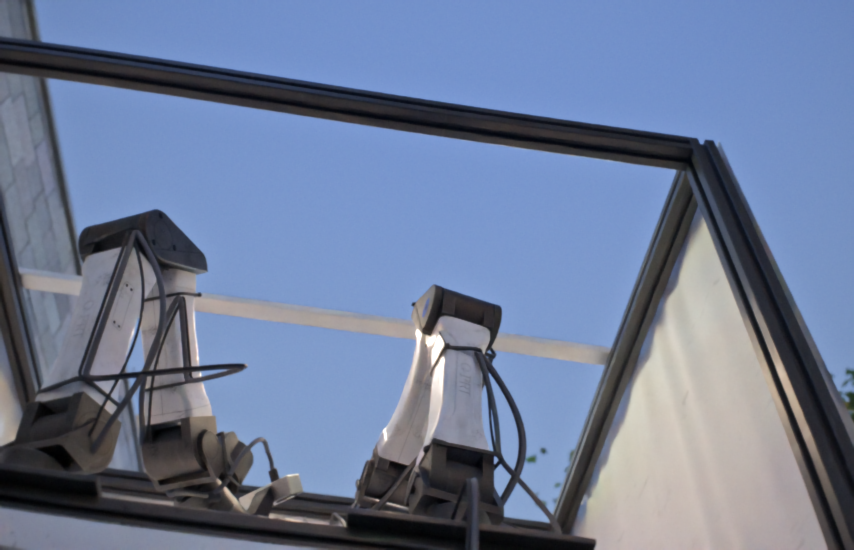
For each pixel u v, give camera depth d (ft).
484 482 2.556
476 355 2.972
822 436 2.513
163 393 3.100
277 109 3.951
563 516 5.787
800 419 2.598
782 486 2.931
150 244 2.988
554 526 2.875
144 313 3.180
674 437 4.204
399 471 3.478
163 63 3.925
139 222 3.003
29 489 2.027
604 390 5.009
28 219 22.426
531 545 2.091
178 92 3.923
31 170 22.320
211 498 3.113
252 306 4.900
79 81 3.912
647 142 3.970
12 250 4.695
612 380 4.954
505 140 3.993
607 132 4.032
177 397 3.083
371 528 2.079
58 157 23.642
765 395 3.196
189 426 3.051
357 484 3.498
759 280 3.153
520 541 2.083
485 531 2.064
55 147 23.442
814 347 2.891
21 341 4.987
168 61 3.940
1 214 4.513
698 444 3.854
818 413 2.637
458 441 2.659
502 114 4.001
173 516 2.028
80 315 2.781
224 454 3.172
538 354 5.031
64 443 2.356
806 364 2.780
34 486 2.041
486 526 2.069
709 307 3.876
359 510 2.055
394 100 3.980
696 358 3.990
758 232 3.478
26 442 2.468
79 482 2.020
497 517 2.457
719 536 3.467
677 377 4.246
